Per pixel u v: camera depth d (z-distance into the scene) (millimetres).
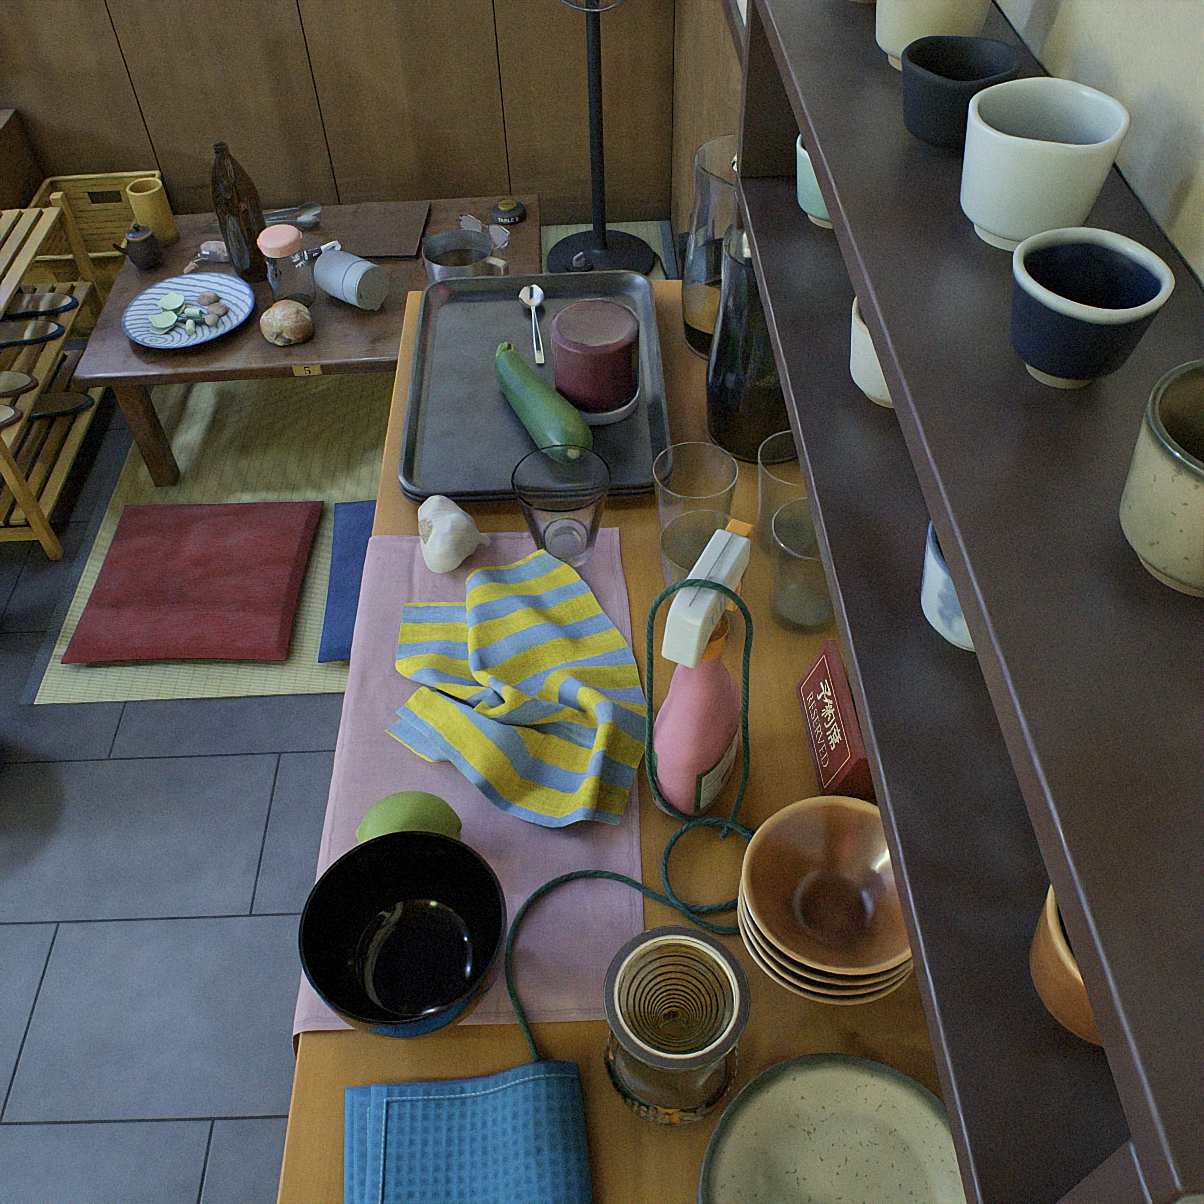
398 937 731
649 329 1192
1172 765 281
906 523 540
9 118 2685
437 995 704
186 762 1883
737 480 1065
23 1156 1463
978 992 385
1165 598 319
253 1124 1486
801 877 716
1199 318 411
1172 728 289
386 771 853
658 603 686
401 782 846
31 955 1656
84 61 2646
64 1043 1565
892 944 662
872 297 427
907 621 499
